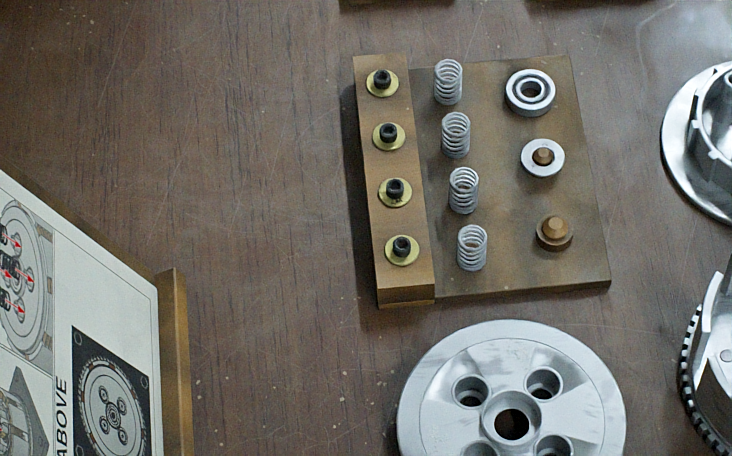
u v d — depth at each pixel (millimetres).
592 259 910
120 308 841
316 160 956
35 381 748
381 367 889
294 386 884
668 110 962
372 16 1007
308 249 926
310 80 984
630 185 942
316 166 954
